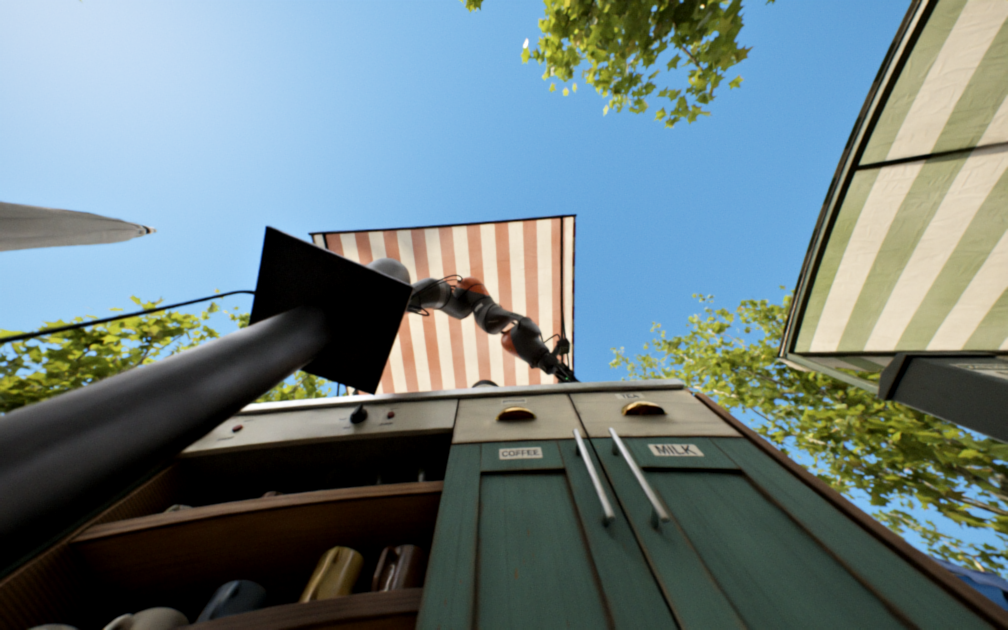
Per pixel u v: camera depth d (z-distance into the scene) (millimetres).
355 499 534
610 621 349
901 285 2028
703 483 499
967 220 1908
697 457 539
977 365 708
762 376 8276
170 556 570
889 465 5604
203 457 676
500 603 365
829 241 1968
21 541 250
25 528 248
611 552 400
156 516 561
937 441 5188
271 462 684
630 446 567
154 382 325
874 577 392
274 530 558
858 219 1925
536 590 374
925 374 729
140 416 301
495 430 631
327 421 713
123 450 286
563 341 1017
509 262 1906
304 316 540
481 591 377
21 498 246
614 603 355
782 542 424
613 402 699
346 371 699
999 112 1767
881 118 1788
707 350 9150
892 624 365
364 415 703
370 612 385
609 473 511
